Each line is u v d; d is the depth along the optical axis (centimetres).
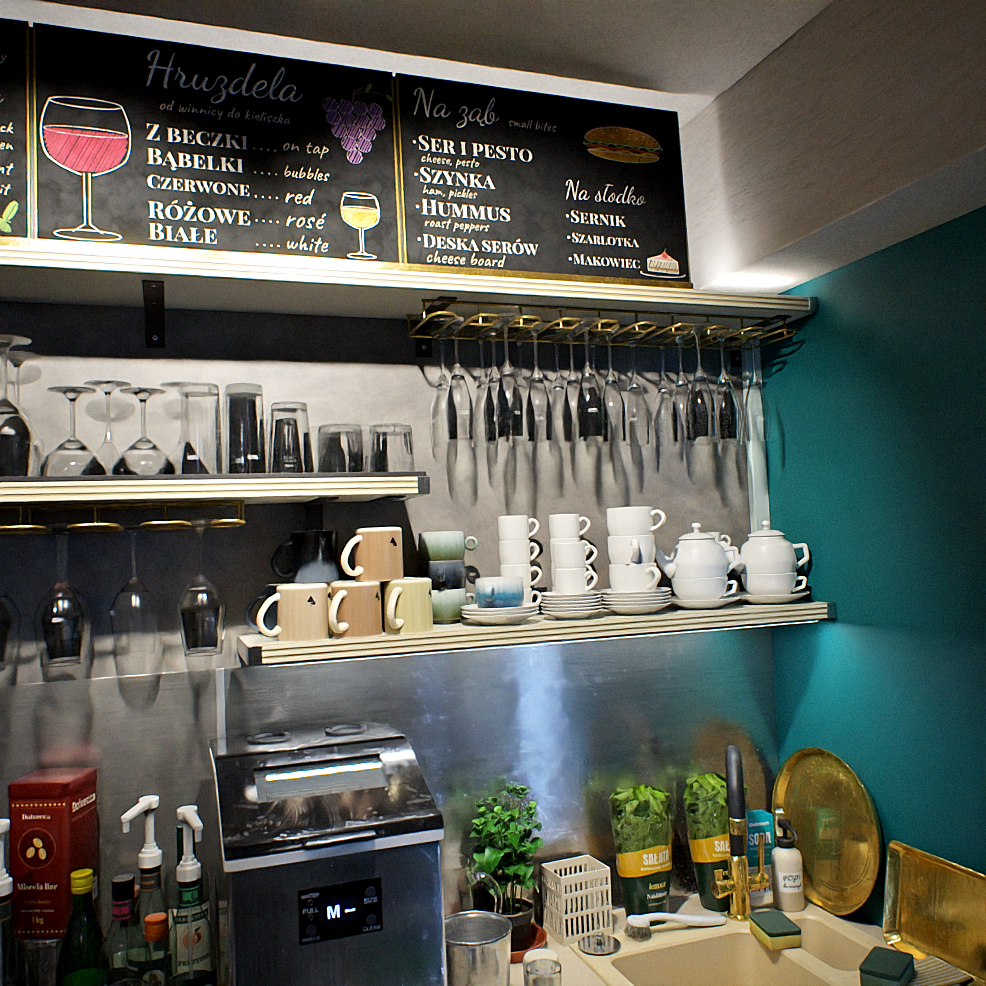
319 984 124.2
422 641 155.4
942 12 132.4
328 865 125.6
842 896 181.4
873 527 174.6
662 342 192.3
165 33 155.4
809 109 159.8
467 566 181.8
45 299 156.8
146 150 147.6
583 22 157.2
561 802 185.1
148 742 159.8
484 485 184.1
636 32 161.0
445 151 165.2
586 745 187.7
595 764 188.1
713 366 204.1
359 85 161.0
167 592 162.7
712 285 190.8
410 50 163.8
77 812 143.7
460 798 178.1
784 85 166.0
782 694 201.5
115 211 145.0
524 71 172.8
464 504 182.4
